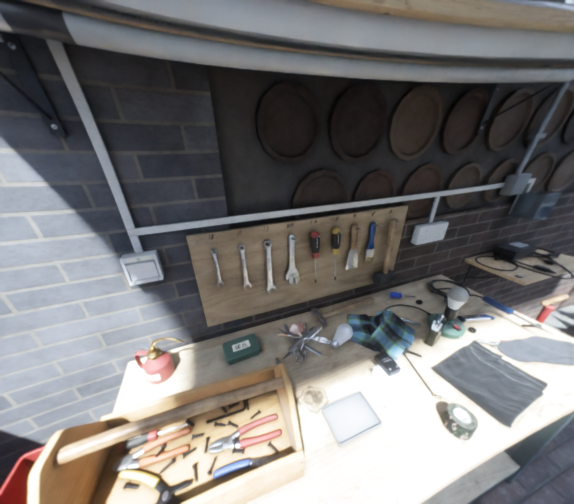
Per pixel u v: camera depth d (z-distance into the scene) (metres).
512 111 0.947
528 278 1.093
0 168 0.492
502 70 0.522
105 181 0.554
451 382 0.684
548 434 0.934
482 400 0.632
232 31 0.329
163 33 0.308
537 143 1.090
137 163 0.561
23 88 0.459
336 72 0.401
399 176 0.895
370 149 0.783
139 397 0.671
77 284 0.629
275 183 0.727
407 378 0.671
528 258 1.269
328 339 0.850
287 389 0.486
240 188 0.694
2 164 0.491
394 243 0.999
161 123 0.545
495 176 1.089
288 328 0.893
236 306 0.835
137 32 0.298
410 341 0.832
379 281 0.983
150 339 0.781
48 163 0.510
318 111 0.664
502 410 0.612
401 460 0.533
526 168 1.139
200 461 0.526
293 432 0.486
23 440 0.775
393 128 0.780
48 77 0.463
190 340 0.843
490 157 1.033
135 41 0.300
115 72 0.487
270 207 0.756
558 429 0.905
